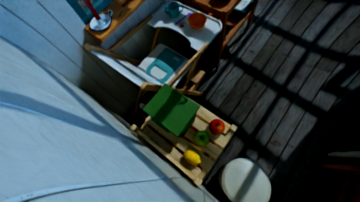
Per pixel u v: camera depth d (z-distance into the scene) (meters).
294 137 1.550
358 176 1.301
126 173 0.230
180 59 1.340
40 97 0.261
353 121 1.560
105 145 0.281
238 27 1.656
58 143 0.162
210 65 1.941
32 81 0.323
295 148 1.516
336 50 1.820
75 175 0.134
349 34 1.869
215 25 1.197
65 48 0.956
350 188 1.280
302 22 2.001
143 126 0.961
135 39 1.342
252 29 2.055
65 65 1.007
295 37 1.939
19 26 0.777
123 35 1.228
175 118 0.752
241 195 1.062
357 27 1.887
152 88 0.896
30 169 0.109
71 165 0.143
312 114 1.607
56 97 0.341
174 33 1.727
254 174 1.094
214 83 1.849
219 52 1.623
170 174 0.554
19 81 0.268
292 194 1.400
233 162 1.149
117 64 1.006
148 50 1.540
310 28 1.957
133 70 1.137
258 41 1.981
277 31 1.999
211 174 1.518
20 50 0.700
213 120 0.855
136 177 0.247
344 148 1.489
